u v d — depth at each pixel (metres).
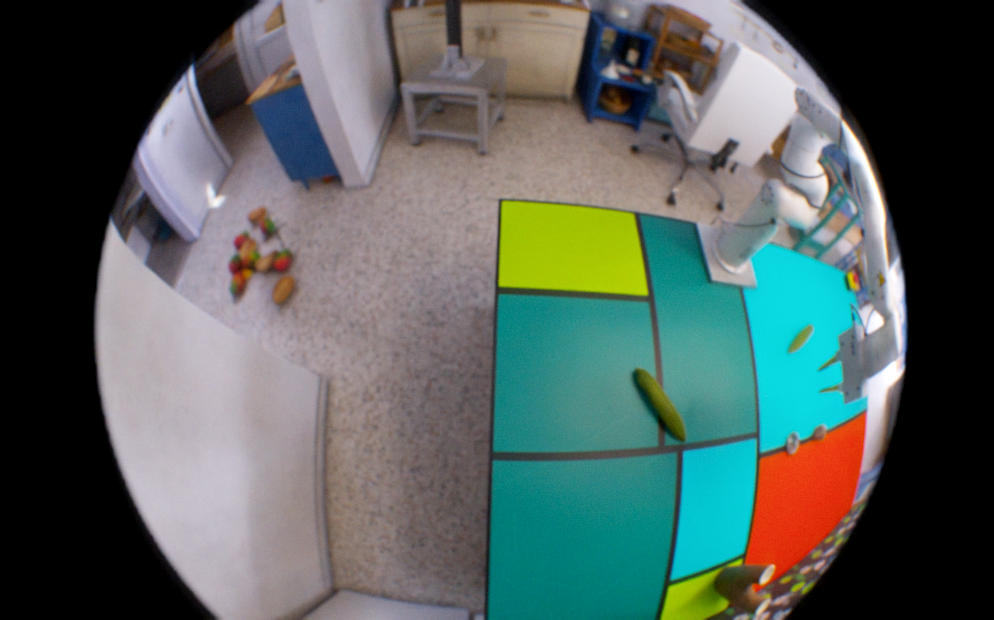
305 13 0.570
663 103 1.410
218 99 1.901
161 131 0.702
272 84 0.918
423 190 1.680
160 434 0.374
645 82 1.534
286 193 1.687
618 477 0.615
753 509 0.575
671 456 0.628
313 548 0.999
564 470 0.619
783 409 0.658
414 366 1.388
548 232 0.785
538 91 1.878
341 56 0.997
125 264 0.259
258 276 1.503
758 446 0.629
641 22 1.218
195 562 0.306
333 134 1.286
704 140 1.279
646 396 0.669
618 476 0.616
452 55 1.289
